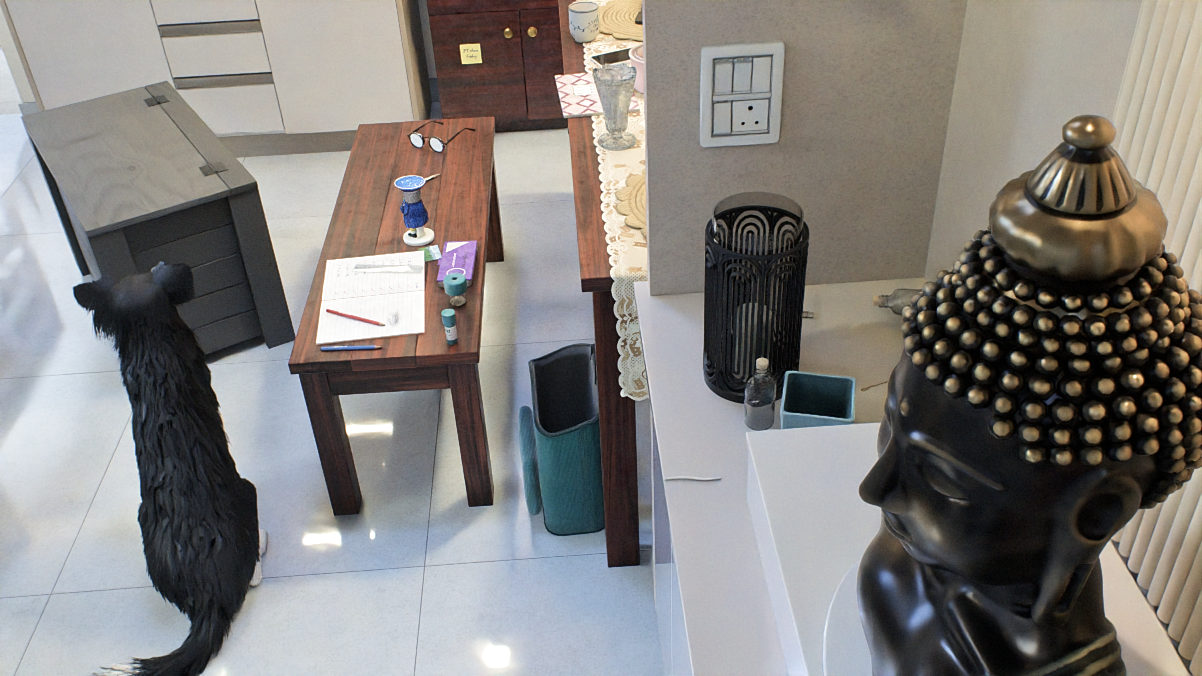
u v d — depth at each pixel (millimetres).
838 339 1610
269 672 2219
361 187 2902
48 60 3789
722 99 1527
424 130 3164
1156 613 1076
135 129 3124
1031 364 675
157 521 2283
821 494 1207
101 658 2266
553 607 2320
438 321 2391
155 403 2233
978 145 1469
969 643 835
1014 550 735
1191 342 679
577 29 2794
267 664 2235
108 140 3073
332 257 2624
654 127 1556
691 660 1167
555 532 2480
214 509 2288
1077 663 791
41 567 2477
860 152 1597
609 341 2047
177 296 2252
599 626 2274
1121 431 661
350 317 2401
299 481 2665
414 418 2837
